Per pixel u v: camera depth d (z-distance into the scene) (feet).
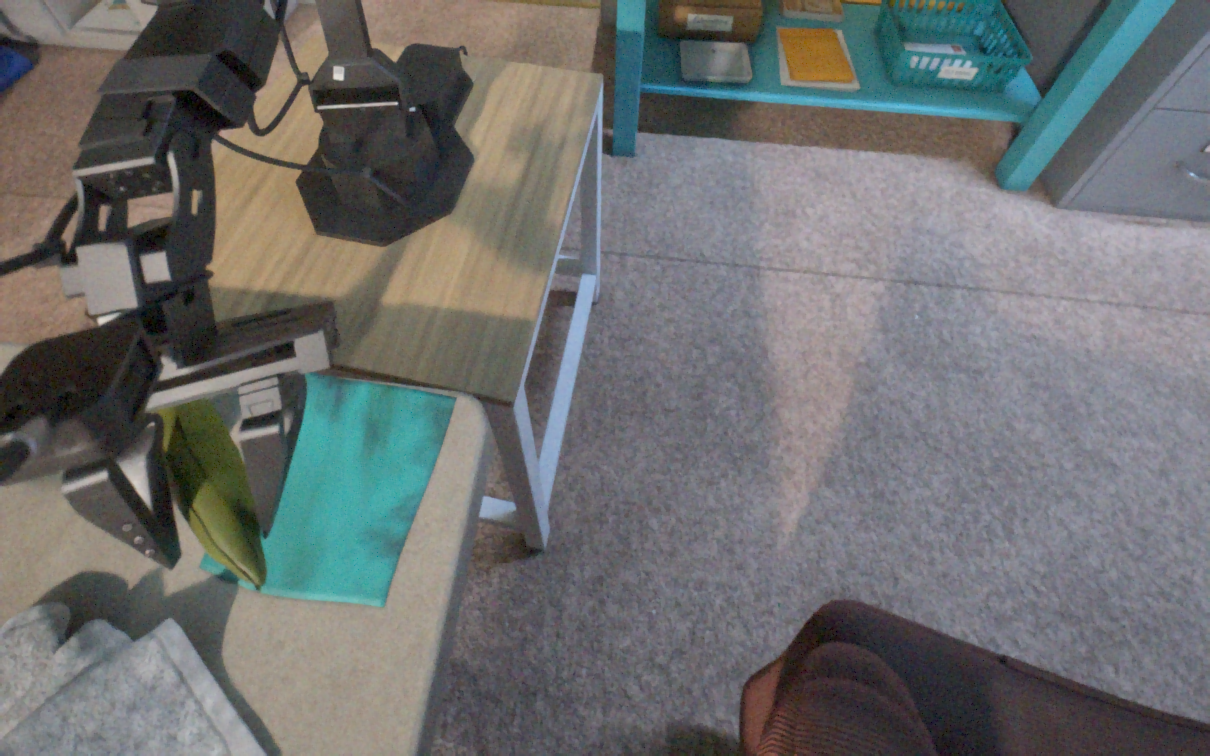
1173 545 3.563
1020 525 3.609
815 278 4.696
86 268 1.008
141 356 0.884
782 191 5.268
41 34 6.290
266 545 1.524
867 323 4.447
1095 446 3.907
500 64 3.166
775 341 4.350
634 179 5.349
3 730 1.225
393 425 1.714
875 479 3.757
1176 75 4.160
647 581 3.403
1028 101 5.124
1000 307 4.542
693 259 4.805
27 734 1.182
